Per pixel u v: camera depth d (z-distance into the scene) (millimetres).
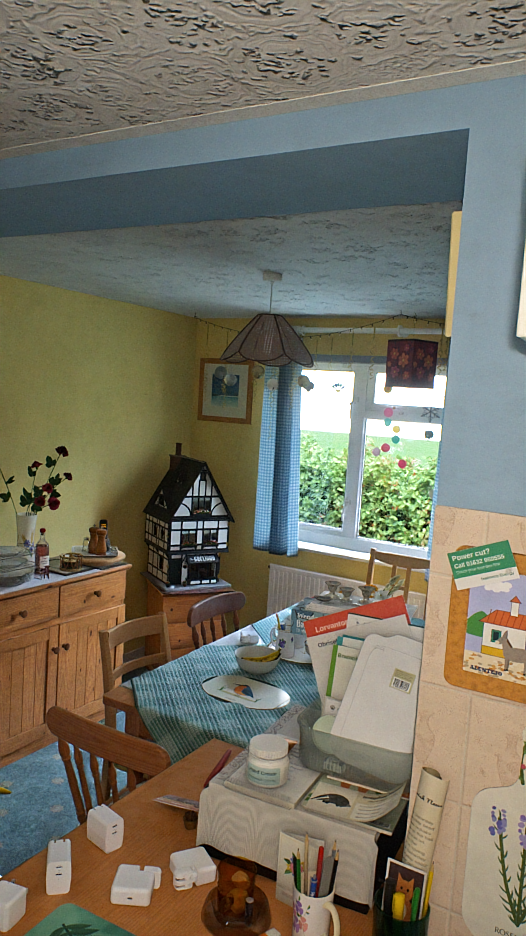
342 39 1092
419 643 1588
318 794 1439
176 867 1418
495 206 1192
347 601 1717
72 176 1666
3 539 3903
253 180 1579
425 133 1246
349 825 1352
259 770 1437
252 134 1420
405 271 2915
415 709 1525
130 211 1925
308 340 4760
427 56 1127
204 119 1438
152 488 4957
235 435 5082
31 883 1390
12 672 3486
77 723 2150
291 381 4691
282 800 1387
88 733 2126
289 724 1757
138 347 4685
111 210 1928
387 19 1027
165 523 4576
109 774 2110
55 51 1194
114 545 4681
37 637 3588
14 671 3496
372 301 3814
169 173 1568
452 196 1600
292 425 4689
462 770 1253
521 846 1201
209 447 5199
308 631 1701
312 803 1406
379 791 1464
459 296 1228
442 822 1275
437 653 1266
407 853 1252
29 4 1051
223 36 1107
